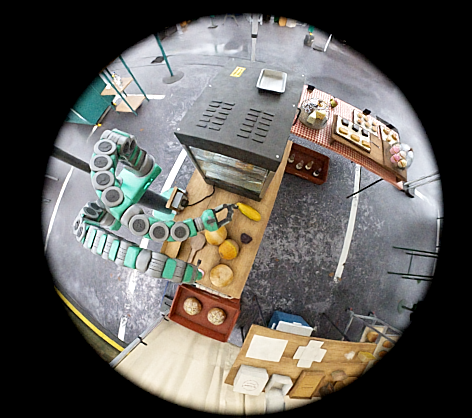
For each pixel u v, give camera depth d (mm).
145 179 809
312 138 994
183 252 859
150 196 1045
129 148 536
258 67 477
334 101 996
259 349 750
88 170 550
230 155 460
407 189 1676
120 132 475
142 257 433
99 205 645
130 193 791
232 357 1064
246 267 846
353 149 902
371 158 881
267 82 453
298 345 751
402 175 842
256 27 740
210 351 1063
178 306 1228
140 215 425
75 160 461
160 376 637
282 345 753
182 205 805
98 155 376
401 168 853
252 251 861
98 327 1335
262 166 458
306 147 1653
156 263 444
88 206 568
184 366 804
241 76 464
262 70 444
